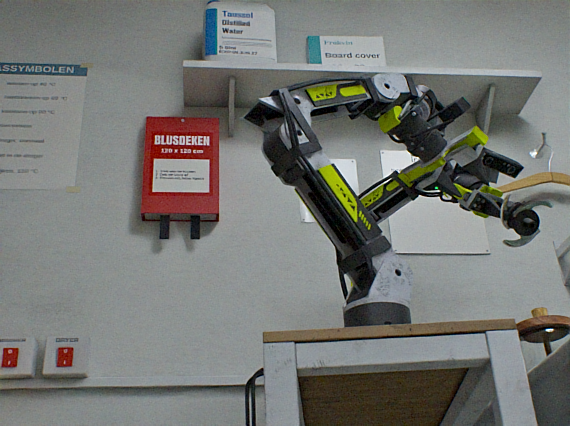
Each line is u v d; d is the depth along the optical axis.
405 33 2.289
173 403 1.664
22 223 1.848
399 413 1.301
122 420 1.635
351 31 2.272
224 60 1.969
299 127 1.179
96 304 1.762
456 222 1.962
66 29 2.169
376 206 1.639
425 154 1.368
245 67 1.942
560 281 1.910
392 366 0.948
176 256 1.843
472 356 0.939
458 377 1.127
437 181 1.412
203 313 1.776
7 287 1.762
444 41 2.288
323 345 0.954
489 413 1.362
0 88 2.042
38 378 1.647
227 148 2.016
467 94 2.076
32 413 1.624
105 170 1.946
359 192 1.987
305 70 1.958
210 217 1.883
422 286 1.866
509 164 1.544
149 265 1.824
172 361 1.711
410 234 1.931
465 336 0.952
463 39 2.299
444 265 1.902
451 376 1.121
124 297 1.777
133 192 1.921
